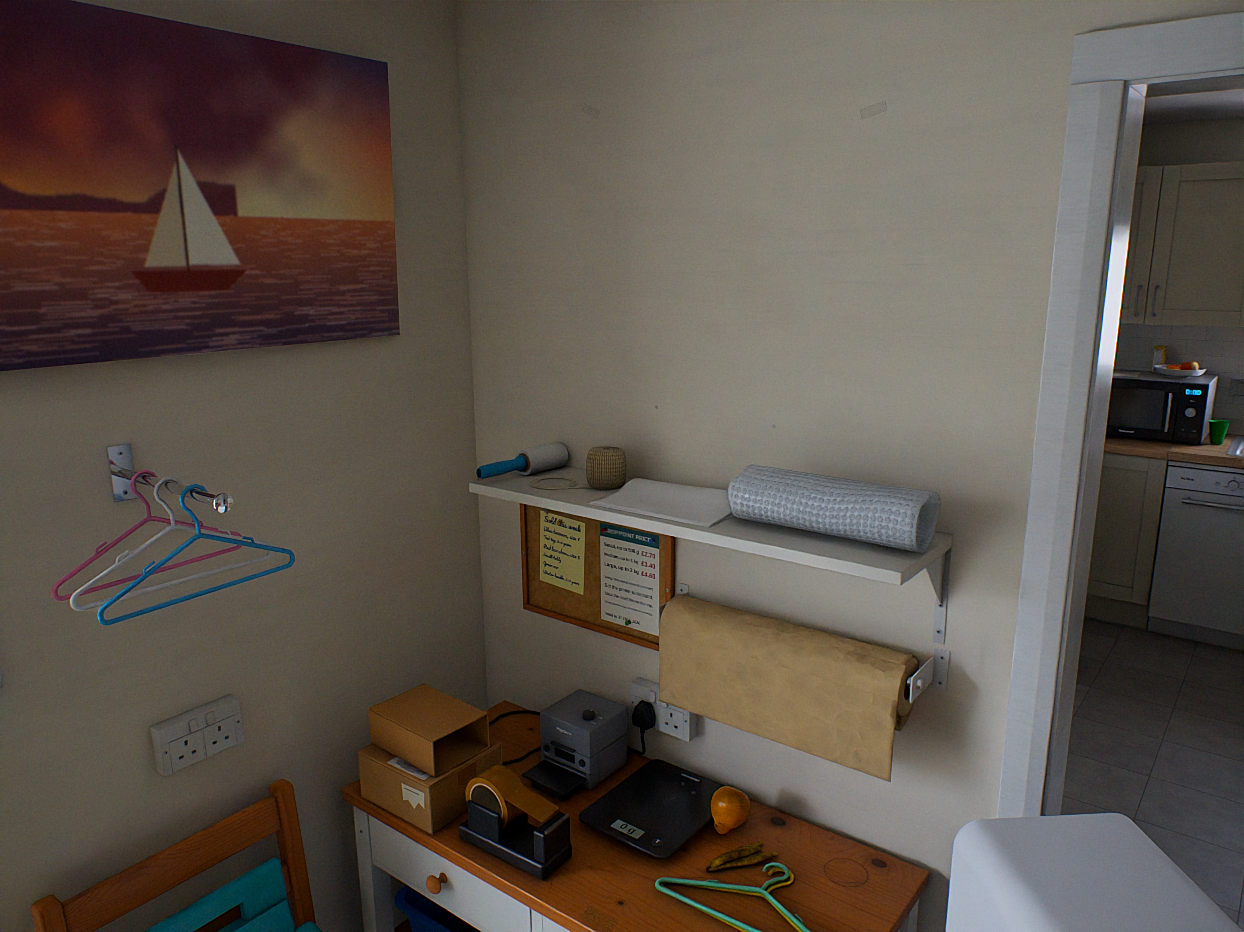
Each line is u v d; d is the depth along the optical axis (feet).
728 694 5.197
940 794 4.930
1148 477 13.717
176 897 5.273
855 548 4.391
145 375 4.731
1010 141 4.111
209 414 5.036
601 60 5.379
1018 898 3.580
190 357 4.907
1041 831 3.954
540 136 5.769
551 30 5.561
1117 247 4.052
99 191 4.316
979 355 4.370
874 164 4.506
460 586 6.759
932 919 5.104
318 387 5.564
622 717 5.898
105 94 4.268
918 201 4.410
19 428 4.302
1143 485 13.802
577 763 5.749
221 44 4.658
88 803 4.798
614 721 5.830
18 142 4.023
